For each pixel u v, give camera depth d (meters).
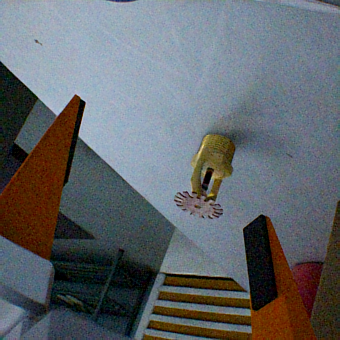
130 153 0.473
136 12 0.321
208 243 0.585
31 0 0.339
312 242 0.505
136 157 0.475
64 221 2.977
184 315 1.432
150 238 2.769
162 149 0.449
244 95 0.356
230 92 0.358
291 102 0.346
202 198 0.375
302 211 0.461
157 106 0.400
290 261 0.558
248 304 1.339
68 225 3.009
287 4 0.272
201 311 1.409
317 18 0.278
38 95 0.440
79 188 2.528
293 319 0.138
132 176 0.508
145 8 0.316
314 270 0.534
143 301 3.158
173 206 0.535
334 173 0.397
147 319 1.485
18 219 0.097
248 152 0.412
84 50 0.369
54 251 3.563
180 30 0.323
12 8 0.352
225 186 0.468
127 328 3.055
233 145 0.408
